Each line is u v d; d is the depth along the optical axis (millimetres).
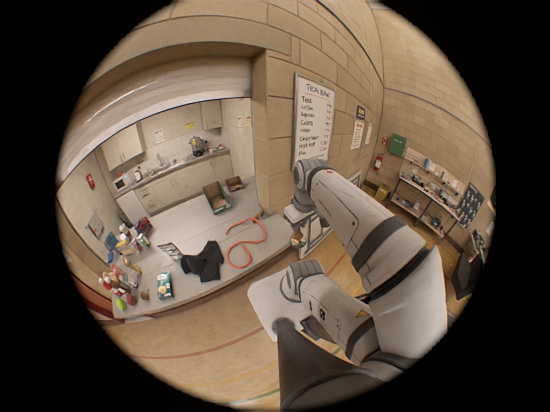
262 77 414
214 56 292
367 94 1042
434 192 1270
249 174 2091
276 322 311
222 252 649
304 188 256
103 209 821
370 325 57
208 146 2643
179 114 1801
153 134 1606
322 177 185
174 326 525
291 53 361
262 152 672
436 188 1206
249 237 750
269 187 767
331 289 188
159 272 448
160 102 282
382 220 83
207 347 450
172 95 304
